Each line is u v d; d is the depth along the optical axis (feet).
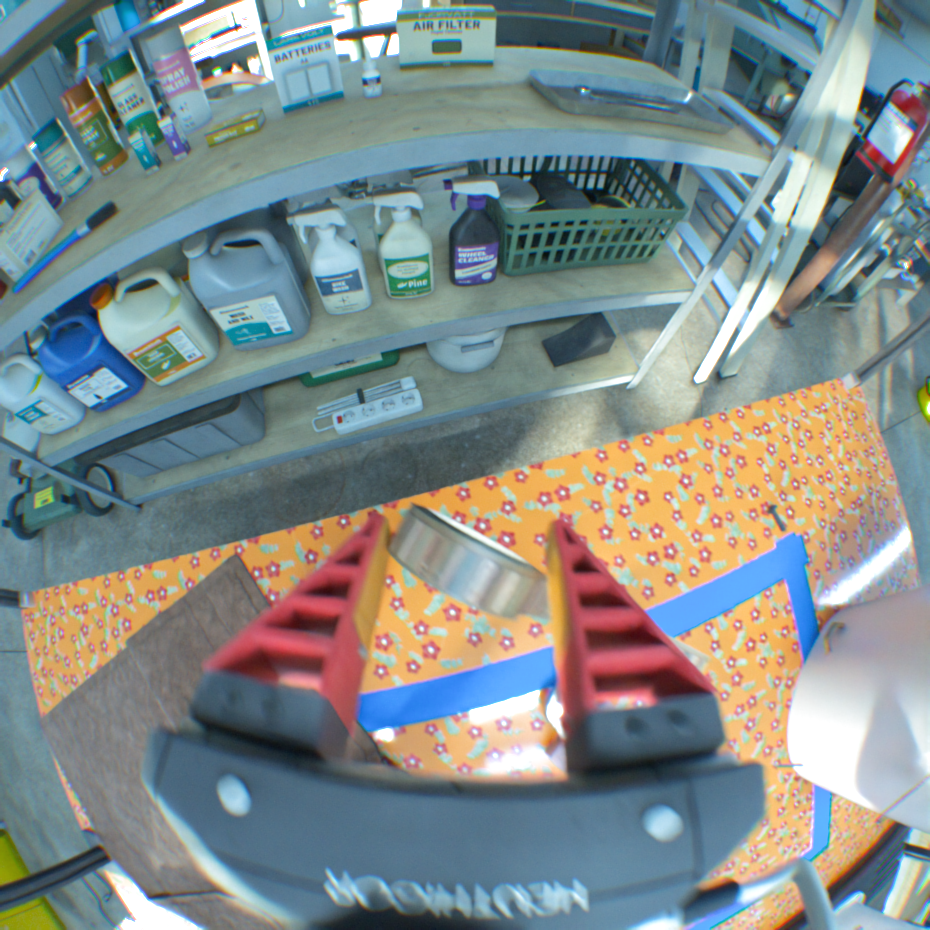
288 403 4.088
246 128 1.459
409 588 1.097
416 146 1.422
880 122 1.414
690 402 4.472
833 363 4.790
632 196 2.859
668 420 4.395
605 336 3.980
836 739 0.673
